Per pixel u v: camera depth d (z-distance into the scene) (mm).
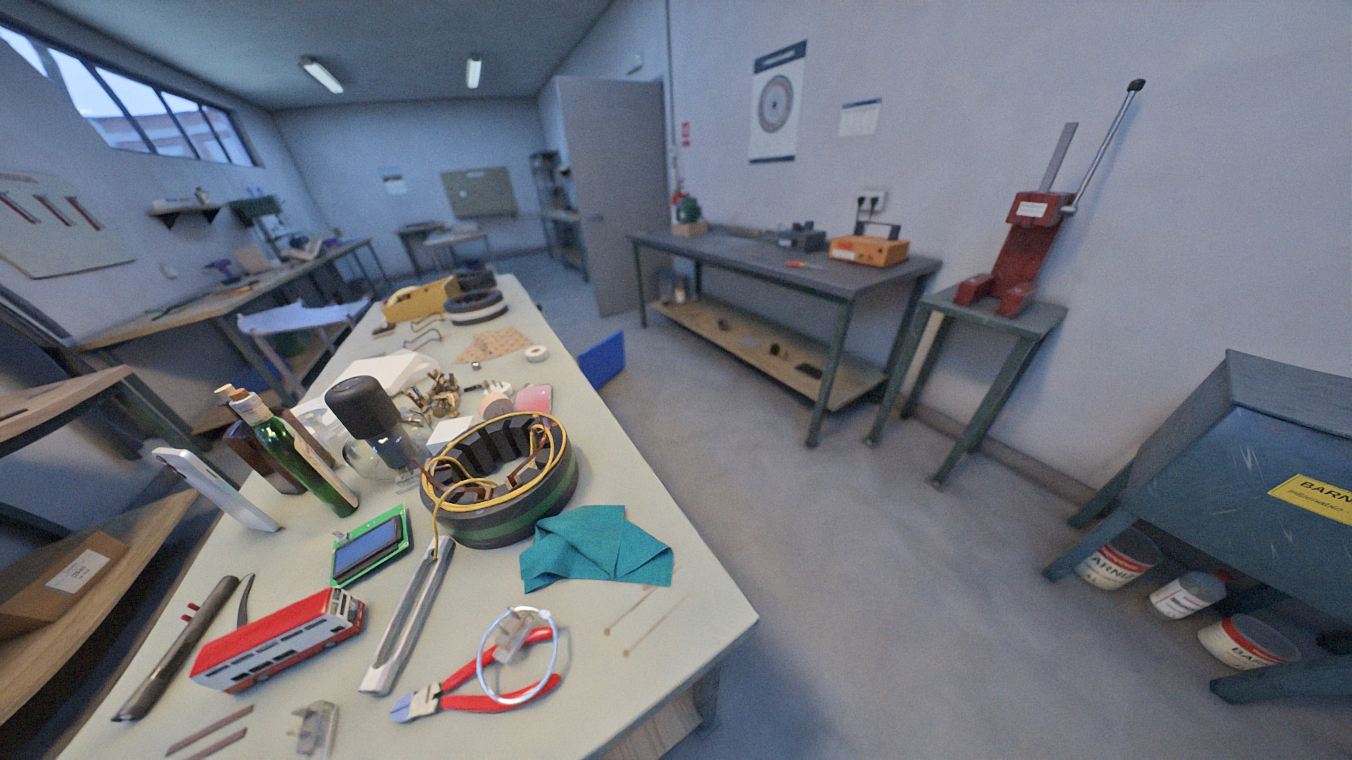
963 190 1271
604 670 282
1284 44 609
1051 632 908
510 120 5680
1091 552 907
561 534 375
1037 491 1334
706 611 320
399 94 4506
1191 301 854
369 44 2894
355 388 427
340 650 295
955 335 1491
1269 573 605
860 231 1459
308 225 4364
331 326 3332
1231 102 680
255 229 3143
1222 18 651
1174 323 899
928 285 1519
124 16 1799
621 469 487
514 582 353
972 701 803
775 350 2046
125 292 1670
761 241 1978
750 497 1429
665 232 2527
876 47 1325
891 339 1773
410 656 293
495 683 275
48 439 1182
